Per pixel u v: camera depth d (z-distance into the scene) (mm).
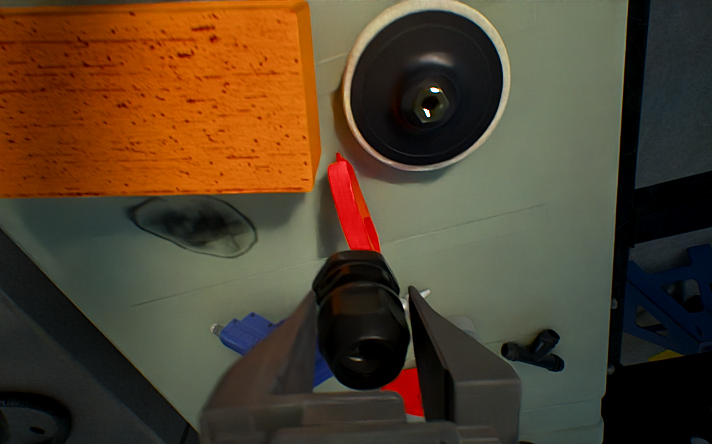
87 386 510
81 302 438
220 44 231
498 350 477
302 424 106
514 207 368
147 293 430
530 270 410
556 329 458
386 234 385
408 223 378
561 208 368
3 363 485
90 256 402
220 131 260
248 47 232
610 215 374
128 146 266
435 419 144
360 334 166
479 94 284
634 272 1103
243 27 226
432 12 257
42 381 505
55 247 396
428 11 256
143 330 462
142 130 260
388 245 391
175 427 623
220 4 243
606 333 465
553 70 301
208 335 466
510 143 333
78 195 287
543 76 304
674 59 832
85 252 399
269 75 240
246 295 429
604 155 339
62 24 225
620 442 659
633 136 407
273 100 249
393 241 389
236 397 116
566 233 384
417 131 296
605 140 332
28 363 485
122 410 541
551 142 333
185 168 275
